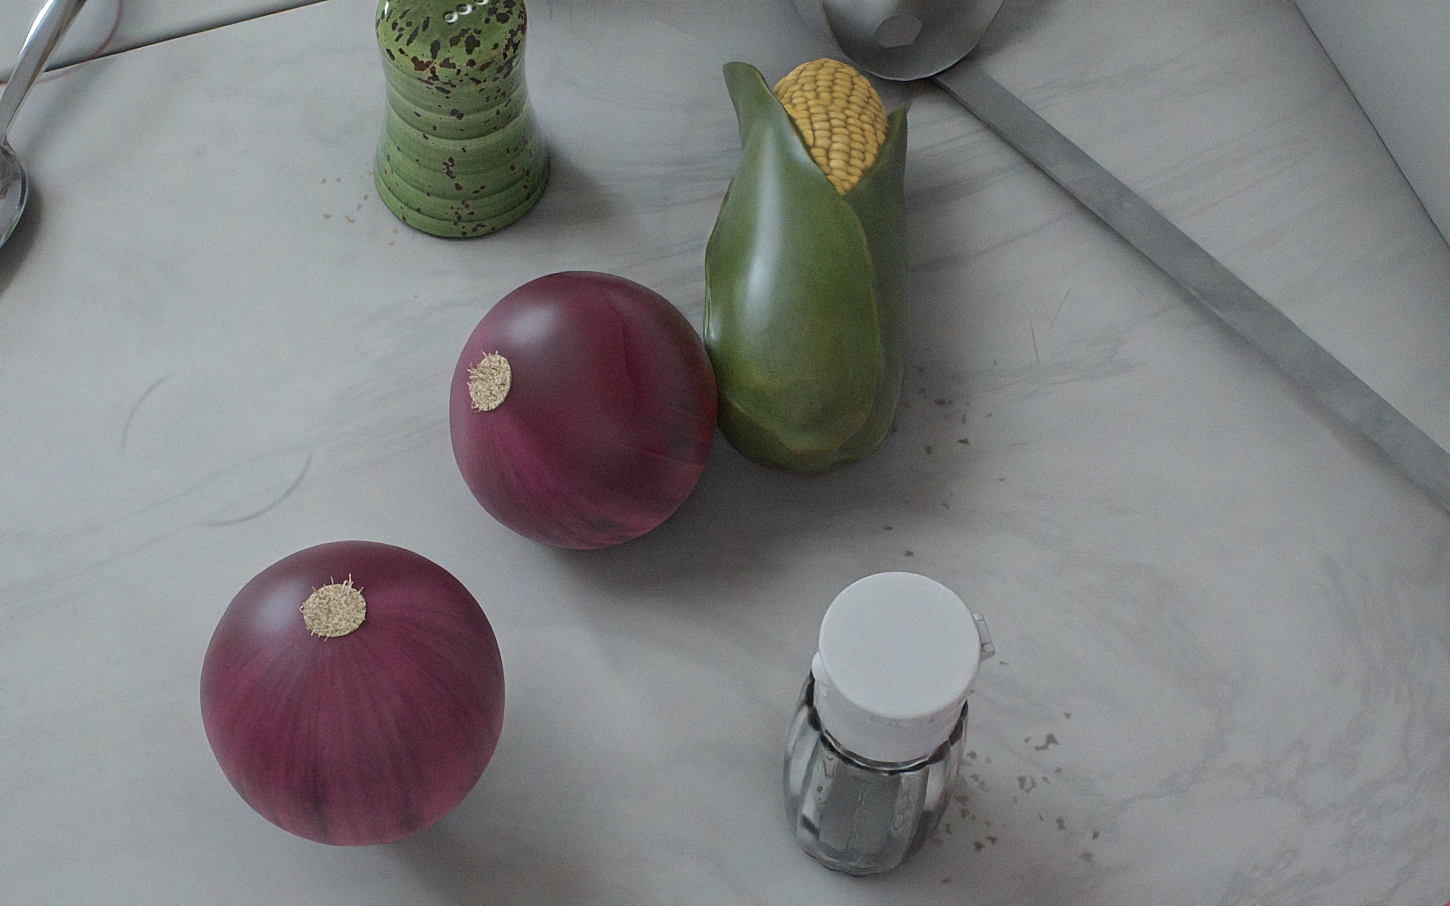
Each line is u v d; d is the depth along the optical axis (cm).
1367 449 67.7
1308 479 67.1
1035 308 69.8
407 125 67.1
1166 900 60.0
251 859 59.4
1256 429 67.9
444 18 64.8
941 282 70.2
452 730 54.0
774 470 66.4
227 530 64.5
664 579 64.4
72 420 66.2
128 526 64.4
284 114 72.5
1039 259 70.8
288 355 67.7
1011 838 60.7
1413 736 62.8
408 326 68.4
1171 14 76.5
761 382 62.0
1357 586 65.2
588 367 59.3
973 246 70.9
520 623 63.4
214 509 64.8
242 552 64.2
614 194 71.4
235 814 60.0
